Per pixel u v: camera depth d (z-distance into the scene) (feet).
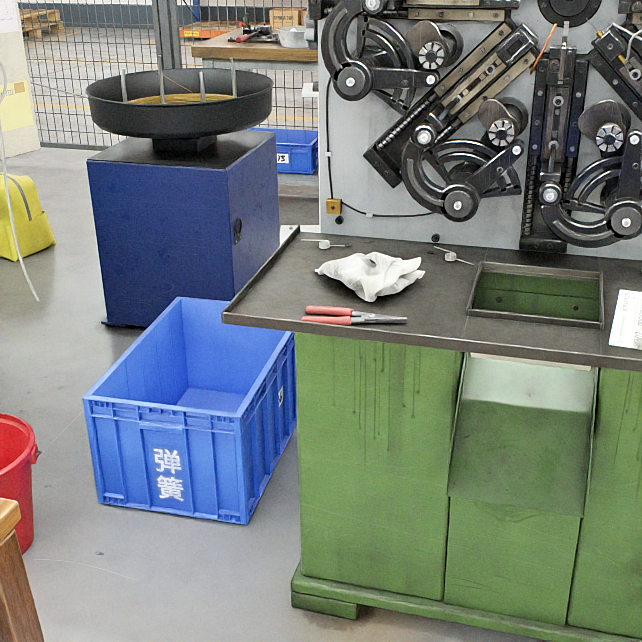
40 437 8.155
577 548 5.353
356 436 5.430
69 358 9.565
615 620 5.489
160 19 14.849
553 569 5.456
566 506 4.746
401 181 5.152
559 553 5.392
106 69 26.206
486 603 5.721
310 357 5.273
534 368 5.170
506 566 5.546
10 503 4.139
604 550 5.287
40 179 15.810
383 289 4.529
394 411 5.274
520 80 4.882
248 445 6.912
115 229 9.619
